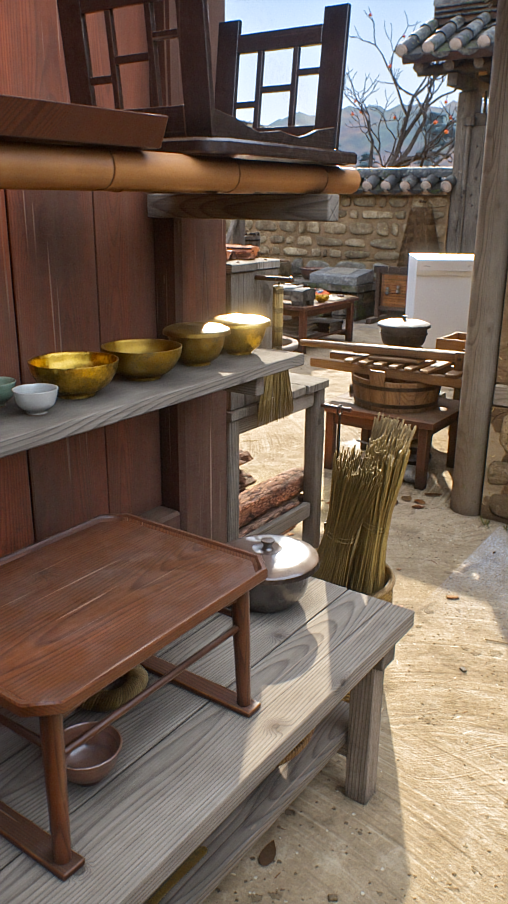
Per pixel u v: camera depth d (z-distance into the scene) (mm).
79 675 970
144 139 984
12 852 1040
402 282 8399
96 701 1310
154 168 1035
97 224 1531
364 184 8824
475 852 1603
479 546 3036
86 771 1114
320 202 1378
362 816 1696
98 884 992
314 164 1396
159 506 1855
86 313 1546
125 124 949
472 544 3054
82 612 1118
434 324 6134
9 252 1383
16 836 1052
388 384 3587
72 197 1463
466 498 3313
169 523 1803
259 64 1468
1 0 1266
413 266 6239
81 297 1528
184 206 1555
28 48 1325
